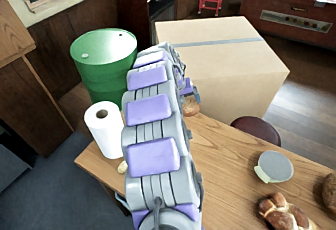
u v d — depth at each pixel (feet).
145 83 1.140
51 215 5.528
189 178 0.883
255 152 2.806
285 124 7.398
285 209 2.189
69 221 5.425
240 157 2.761
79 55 5.458
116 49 5.612
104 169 2.677
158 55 1.353
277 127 7.316
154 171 0.914
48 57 7.290
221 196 2.432
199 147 2.871
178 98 1.112
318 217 2.272
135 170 0.932
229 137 2.971
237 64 4.889
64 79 8.292
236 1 14.560
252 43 5.487
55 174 6.285
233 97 5.188
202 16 13.079
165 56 1.382
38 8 6.101
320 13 8.146
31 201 5.775
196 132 3.037
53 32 7.082
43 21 6.602
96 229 5.293
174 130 0.949
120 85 5.883
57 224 5.383
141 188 0.923
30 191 5.958
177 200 0.891
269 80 4.859
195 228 0.864
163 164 0.906
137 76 1.204
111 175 2.623
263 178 2.396
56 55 7.539
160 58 1.304
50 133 6.394
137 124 1.023
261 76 4.717
